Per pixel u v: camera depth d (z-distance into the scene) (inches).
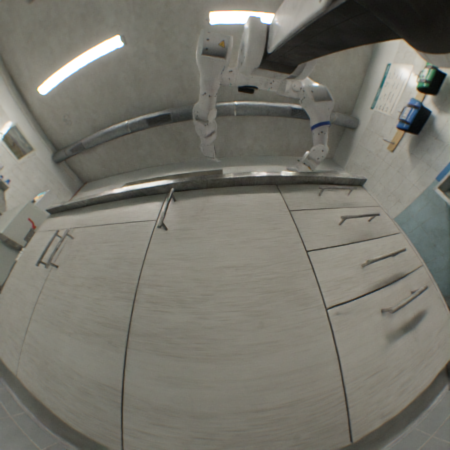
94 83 31.69
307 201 16.39
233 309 9.11
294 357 6.56
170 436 3.03
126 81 36.13
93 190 65.46
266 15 20.70
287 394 4.98
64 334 6.17
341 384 4.64
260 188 18.30
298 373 5.80
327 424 3.00
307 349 6.77
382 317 6.87
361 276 9.58
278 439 2.94
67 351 5.31
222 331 8.10
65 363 4.57
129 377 5.40
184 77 40.50
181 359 6.75
